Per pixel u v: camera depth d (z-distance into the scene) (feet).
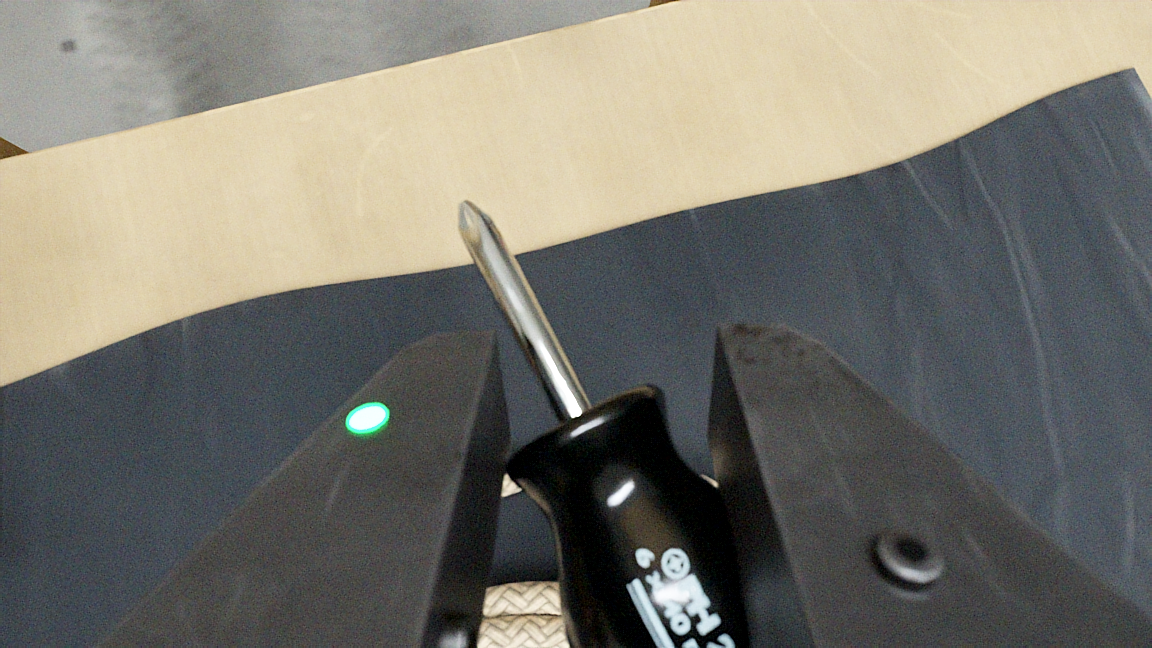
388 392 0.298
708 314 0.633
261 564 0.221
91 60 2.514
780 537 0.219
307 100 0.641
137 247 0.606
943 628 0.188
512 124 0.653
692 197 0.656
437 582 0.213
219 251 0.611
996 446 0.636
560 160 0.651
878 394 0.279
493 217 0.637
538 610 0.557
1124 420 0.650
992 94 0.700
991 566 0.205
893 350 0.641
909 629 0.188
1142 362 0.660
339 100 0.643
